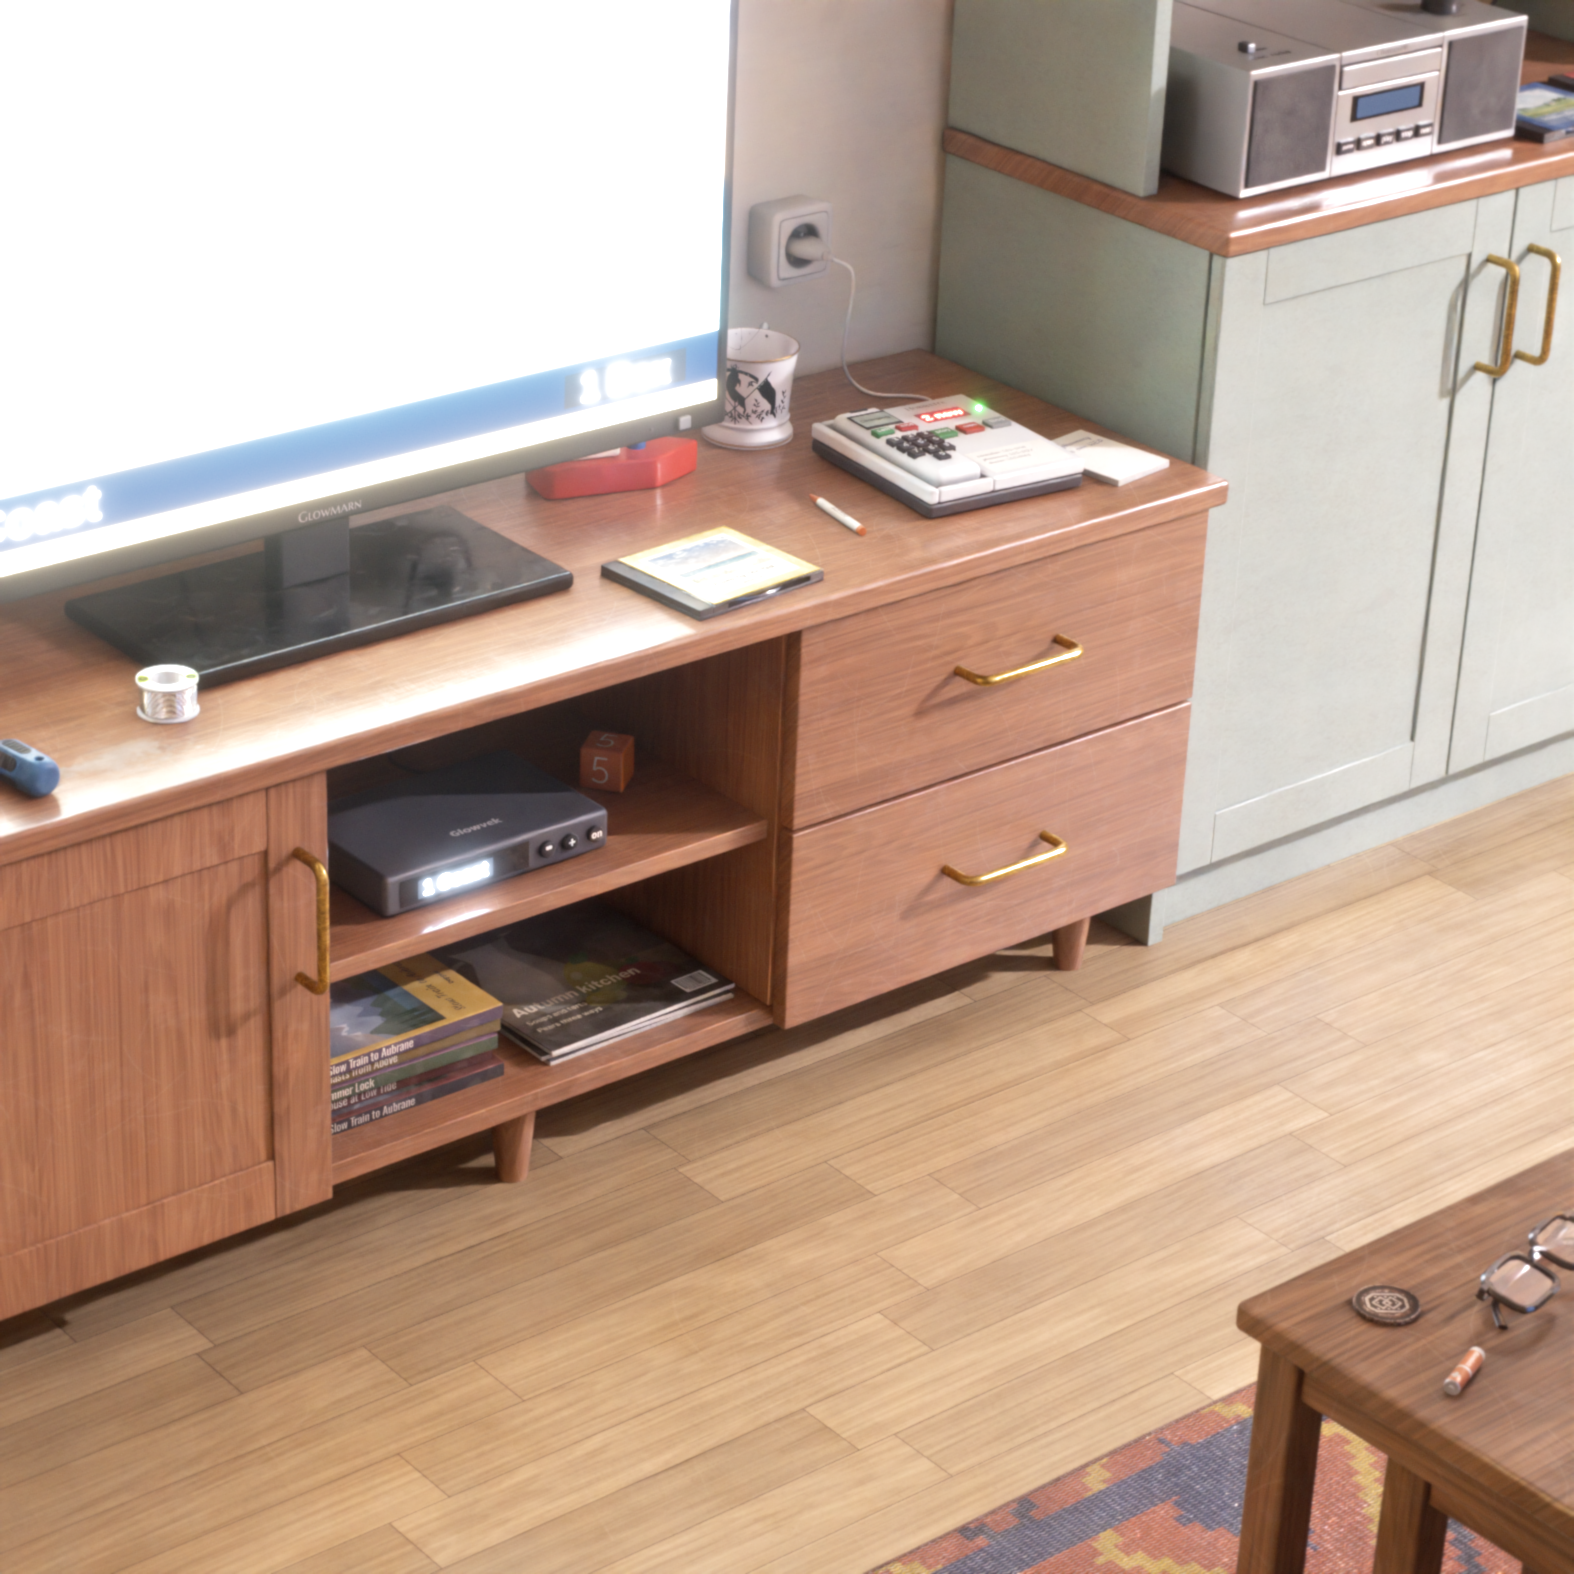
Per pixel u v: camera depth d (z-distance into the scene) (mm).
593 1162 3479
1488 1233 2479
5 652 3150
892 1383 3190
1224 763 3829
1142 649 3620
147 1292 3266
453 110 3147
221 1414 3115
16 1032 2951
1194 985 3815
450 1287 3291
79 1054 2998
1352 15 3753
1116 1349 3246
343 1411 3125
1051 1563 2975
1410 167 3742
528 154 3212
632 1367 3196
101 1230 3070
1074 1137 3549
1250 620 3775
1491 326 3843
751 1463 3084
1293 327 3660
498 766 3406
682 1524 3009
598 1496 3037
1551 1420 2296
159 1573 2929
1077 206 3692
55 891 2922
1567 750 4262
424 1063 3311
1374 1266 2439
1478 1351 2340
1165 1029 3734
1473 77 3755
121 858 2950
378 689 3113
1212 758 3808
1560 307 3910
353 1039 3277
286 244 3091
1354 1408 2365
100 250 2983
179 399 3079
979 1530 3009
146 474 3085
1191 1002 3784
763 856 3447
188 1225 3126
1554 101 3931
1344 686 3907
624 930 3585
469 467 3294
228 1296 3266
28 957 2933
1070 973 3827
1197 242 3569
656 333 3371
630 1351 3217
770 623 3282
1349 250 3665
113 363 3027
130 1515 2992
